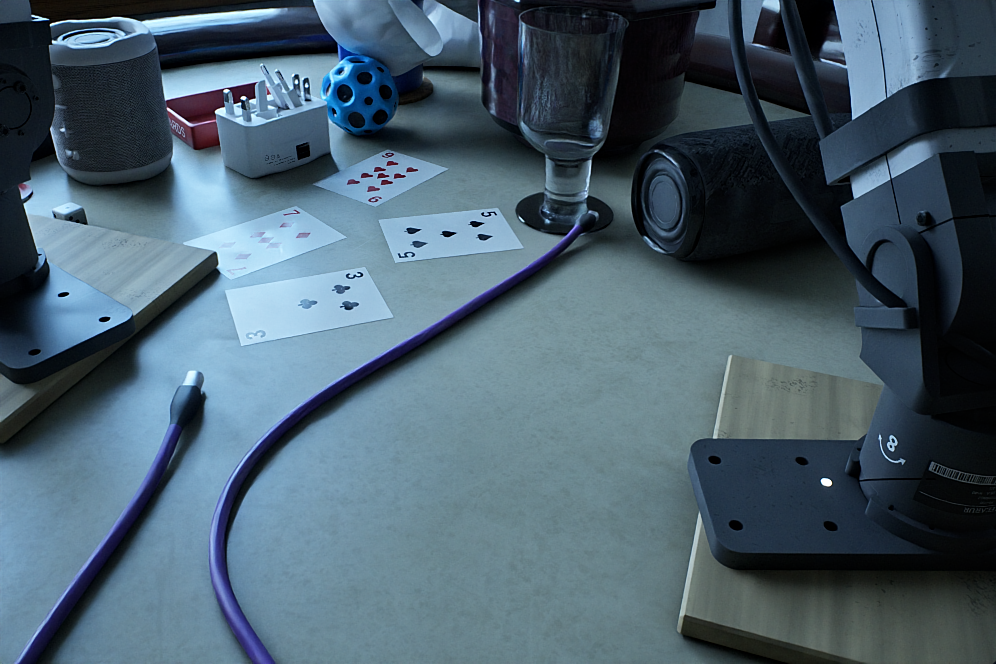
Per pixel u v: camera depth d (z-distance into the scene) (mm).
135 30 652
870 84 356
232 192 662
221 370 477
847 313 549
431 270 575
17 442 424
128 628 338
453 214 643
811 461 400
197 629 339
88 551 369
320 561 370
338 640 338
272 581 360
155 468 402
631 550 381
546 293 556
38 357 445
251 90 809
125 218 621
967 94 320
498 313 535
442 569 368
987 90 322
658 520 396
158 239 573
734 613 340
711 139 562
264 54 945
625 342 514
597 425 450
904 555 356
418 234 616
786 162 347
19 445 422
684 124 815
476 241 610
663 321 534
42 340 457
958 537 352
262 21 941
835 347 517
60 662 325
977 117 319
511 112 713
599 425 450
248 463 409
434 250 597
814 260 605
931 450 341
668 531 391
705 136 567
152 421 440
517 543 382
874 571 360
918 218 321
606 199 674
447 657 333
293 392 464
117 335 474
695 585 351
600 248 608
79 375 462
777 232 579
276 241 600
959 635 335
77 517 385
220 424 440
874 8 351
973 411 334
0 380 444
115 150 645
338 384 461
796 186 344
